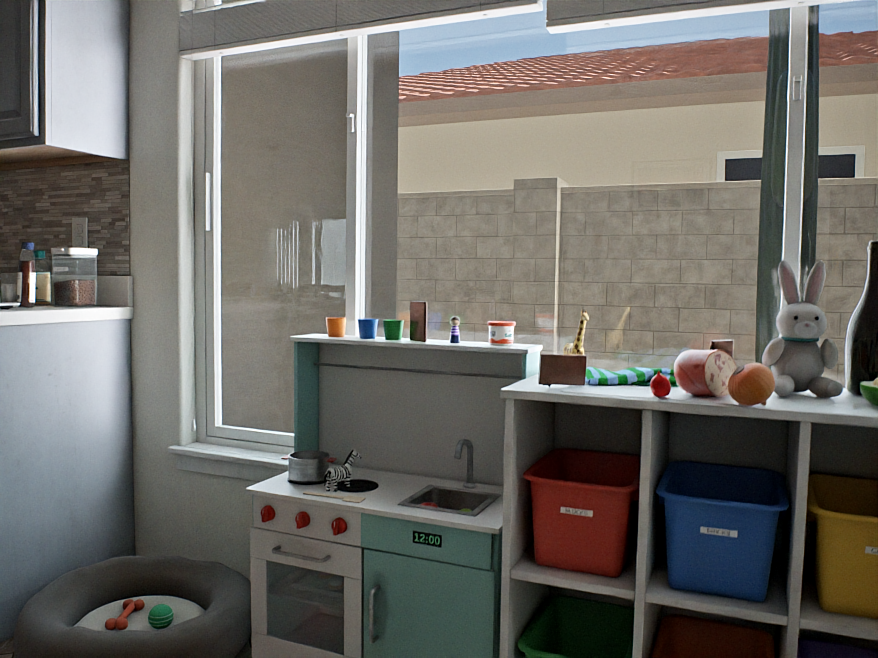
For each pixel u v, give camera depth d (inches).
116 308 88.87
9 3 79.51
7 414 76.34
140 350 91.28
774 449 60.90
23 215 98.40
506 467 56.76
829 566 49.26
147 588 82.75
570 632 67.07
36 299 91.49
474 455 72.01
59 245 95.93
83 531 85.92
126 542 92.14
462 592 60.61
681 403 50.93
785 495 52.63
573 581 55.25
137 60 88.99
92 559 87.25
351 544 64.76
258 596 69.28
